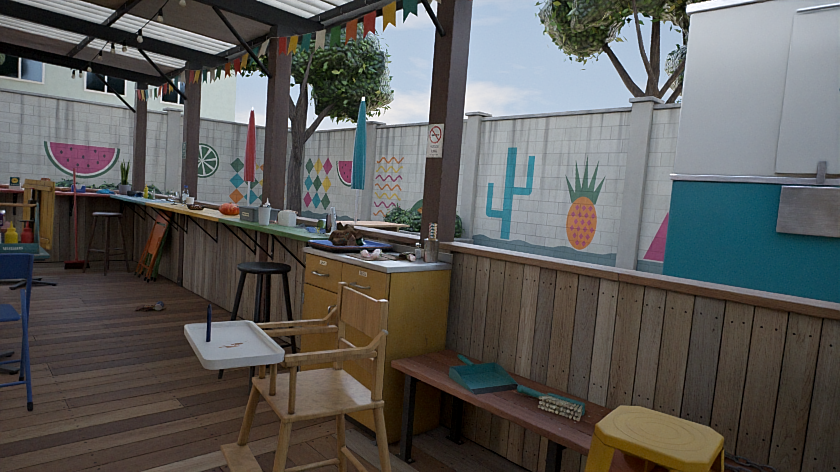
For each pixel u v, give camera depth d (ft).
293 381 5.177
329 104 39.196
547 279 7.811
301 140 38.450
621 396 6.959
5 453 7.464
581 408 6.531
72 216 23.155
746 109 11.603
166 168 41.153
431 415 9.252
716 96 12.027
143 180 24.874
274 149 14.336
